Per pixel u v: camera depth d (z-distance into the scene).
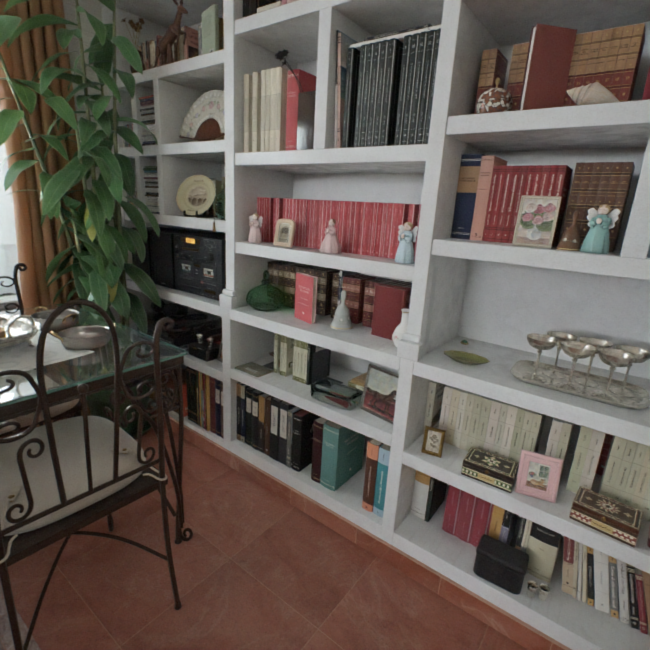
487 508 1.364
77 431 1.262
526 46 1.100
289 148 1.510
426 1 1.211
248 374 1.808
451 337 1.531
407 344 1.286
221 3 1.897
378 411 1.498
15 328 1.345
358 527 1.550
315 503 1.663
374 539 1.505
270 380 1.760
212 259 1.849
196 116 1.902
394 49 1.211
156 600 1.304
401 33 1.194
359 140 1.332
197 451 2.088
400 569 1.456
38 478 1.047
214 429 2.066
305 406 1.613
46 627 1.205
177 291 2.068
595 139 1.086
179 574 1.399
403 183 1.609
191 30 1.869
